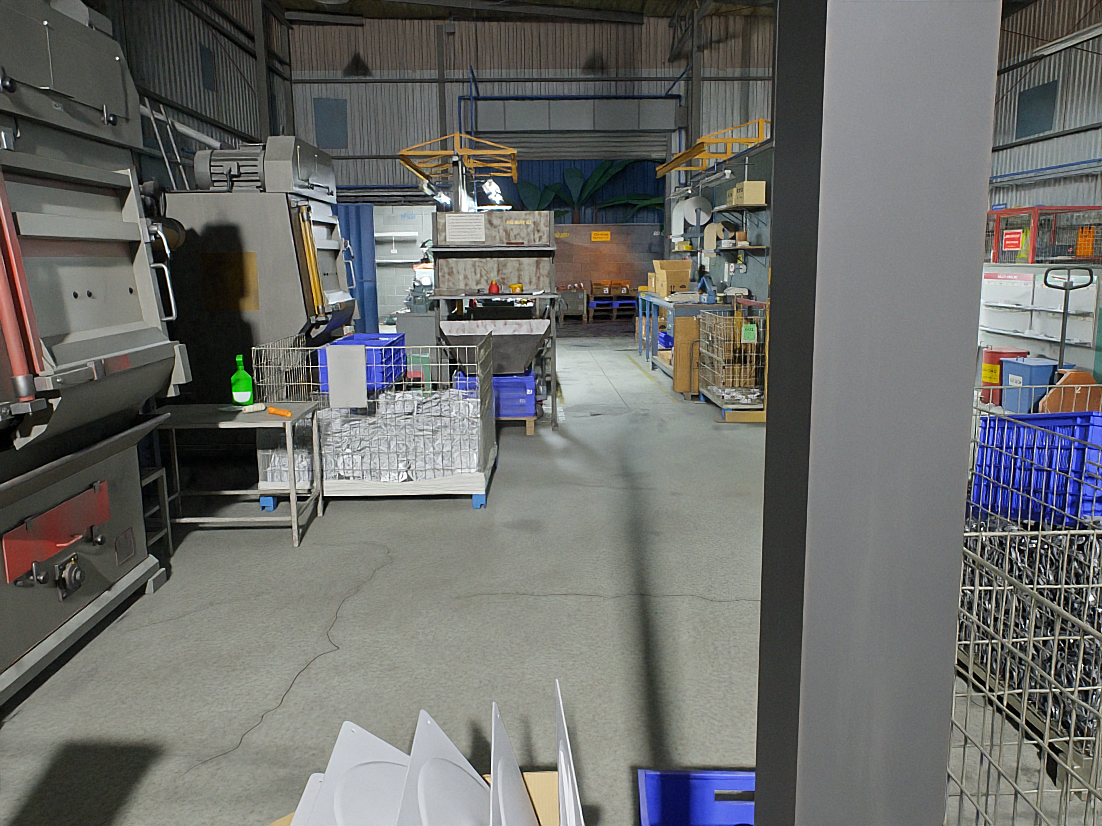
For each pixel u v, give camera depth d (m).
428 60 14.169
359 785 1.419
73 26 2.912
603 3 13.591
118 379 2.870
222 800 2.243
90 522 3.199
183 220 5.687
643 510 4.755
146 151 8.312
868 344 0.428
